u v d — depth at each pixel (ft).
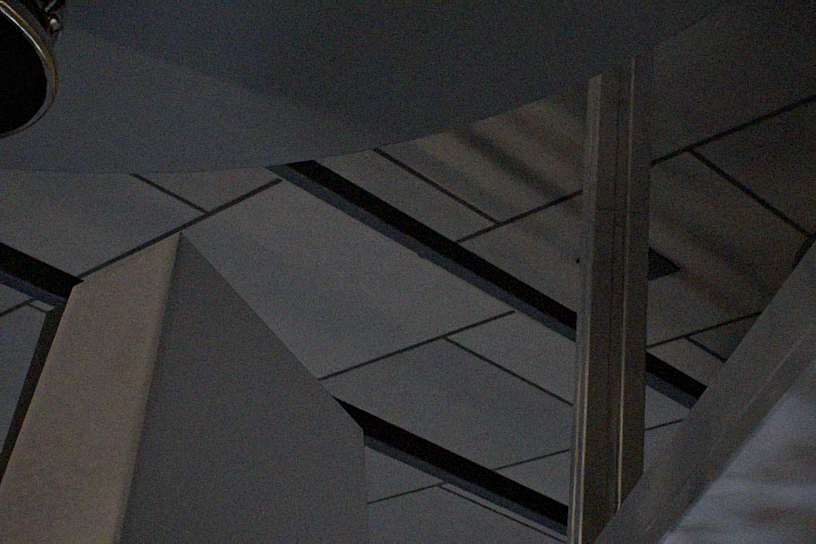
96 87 1.758
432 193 6.595
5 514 0.188
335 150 1.827
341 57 1.664
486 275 6.177
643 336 3.446
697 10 1.542
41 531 0.180
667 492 2.567
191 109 1.779
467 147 6.259
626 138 3.709
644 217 3.587
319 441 0.226
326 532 0.214
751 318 7.326
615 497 3.289
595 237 3.547
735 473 2.253
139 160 1.888
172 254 0.215
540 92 1.687
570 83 1.668
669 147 6.129
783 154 6.102
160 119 1.804
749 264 6.881
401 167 6.437
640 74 3.771
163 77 1.728
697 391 6.987
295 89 1.725
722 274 6.982
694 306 7.272
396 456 5.603
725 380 2.316
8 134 1.510
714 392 2.366
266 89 1.730
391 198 6.662
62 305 0.227
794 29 5.423
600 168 3.634
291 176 5.610
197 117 1.793
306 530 0.209
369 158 6.398
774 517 2.394
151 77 1.731
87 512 0.177
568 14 1.565
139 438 0.183
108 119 1.814
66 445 0.192
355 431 0.240
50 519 0.181
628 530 2.809
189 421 0.195
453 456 5.746
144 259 0.219
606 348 3.421
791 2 5.299
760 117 5.898
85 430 0.192
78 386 0.202
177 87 1.743
